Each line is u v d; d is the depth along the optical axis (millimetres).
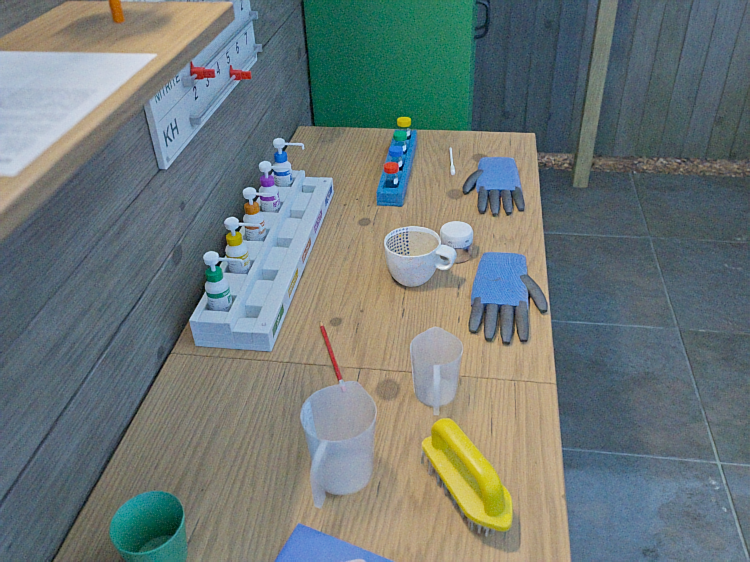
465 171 1614
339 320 1193
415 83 1916
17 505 784
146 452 974
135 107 579
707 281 2708
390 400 1039
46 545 844
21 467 790
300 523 874
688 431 2111
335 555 824
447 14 1795
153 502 836
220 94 1244
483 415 1009
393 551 839
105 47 668
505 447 960
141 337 1056
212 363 1116
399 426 997
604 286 2704
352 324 1183
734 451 2045
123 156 970
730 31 3098
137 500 826
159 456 967
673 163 3510
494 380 1065
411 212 1474
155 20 736
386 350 1128
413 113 1968
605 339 2457
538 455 948
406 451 960
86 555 848
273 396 1053
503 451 955
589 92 3057
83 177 875
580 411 2190
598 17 2871
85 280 897
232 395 1057
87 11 773
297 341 1153
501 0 3160
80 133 508
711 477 1973
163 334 1132
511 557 827
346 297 1244
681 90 3278
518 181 1534
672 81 3263
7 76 610
